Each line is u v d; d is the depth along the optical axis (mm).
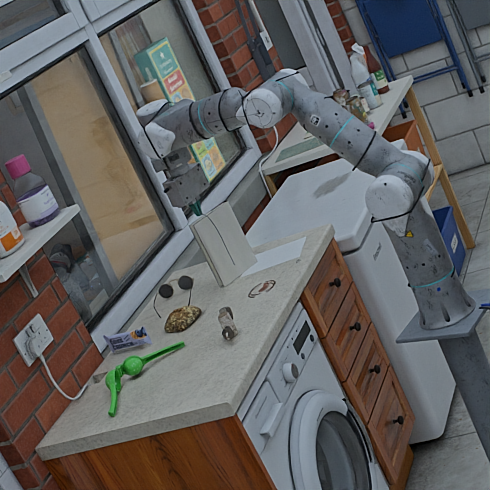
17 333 2774
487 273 4876
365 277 3465
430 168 2745
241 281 3223
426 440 3723
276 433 2742
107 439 2640
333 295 3276
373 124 4271
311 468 2767
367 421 3265
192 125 2794
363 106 4471
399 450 3448
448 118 6160
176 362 2851
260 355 2710
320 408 2901
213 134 2813
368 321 3484
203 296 3240
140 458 2649
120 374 2852
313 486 2756
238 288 3178
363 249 3453
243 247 3287
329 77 6024
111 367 3015
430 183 2751
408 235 2682
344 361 3221
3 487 2637
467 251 5197
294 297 2986
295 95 2725
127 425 2610
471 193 5907
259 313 2928
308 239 3323
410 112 6189
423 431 3705
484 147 6201
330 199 3819
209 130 2793
